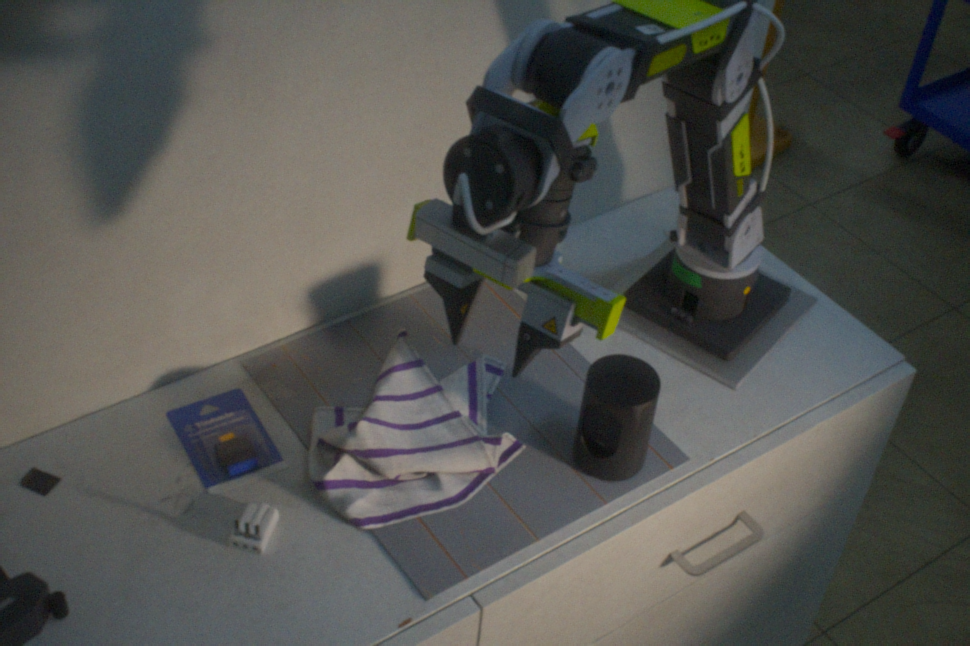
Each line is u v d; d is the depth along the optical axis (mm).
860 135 3414
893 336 2812
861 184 3243
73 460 1227
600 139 1496
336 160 1268
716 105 1122
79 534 1162
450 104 1316
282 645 1091
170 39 1074
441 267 1011
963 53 3791
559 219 960
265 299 1325
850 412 1369
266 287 1316
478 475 1244
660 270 1469
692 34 983
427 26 1234
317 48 1171
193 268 1241
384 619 1118
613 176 1554
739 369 1376
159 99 1103
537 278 972
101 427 1261
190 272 1242
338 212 1313
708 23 973
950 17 3957
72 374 1230
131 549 1154
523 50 911
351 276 1382
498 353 1377
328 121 1232
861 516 2417
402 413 1279
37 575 1126
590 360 1383
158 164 1143
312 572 1149
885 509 2434
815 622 2229
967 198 3229
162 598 1118
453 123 1335
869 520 2411
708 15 1013
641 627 1381
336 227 1324
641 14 998
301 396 1308
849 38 3810
